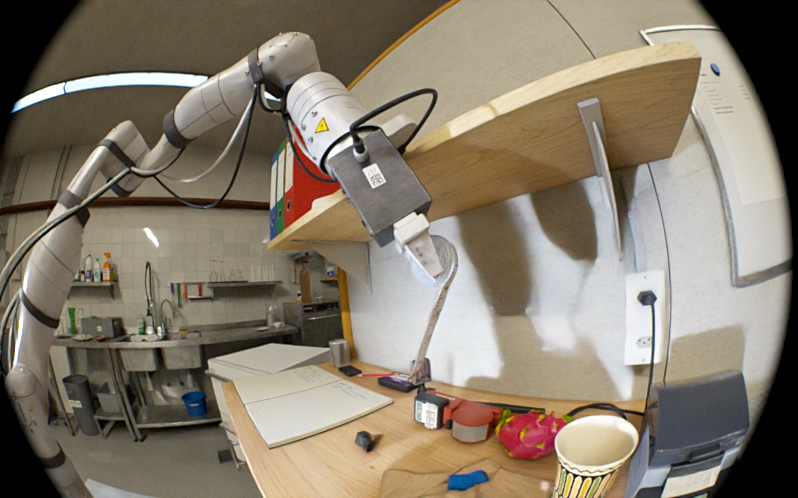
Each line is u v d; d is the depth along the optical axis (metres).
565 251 0.405
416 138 0.689
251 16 0.922
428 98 0.646
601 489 0.098
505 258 0.505
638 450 0.120
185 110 0.214
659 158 0.230
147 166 0.239
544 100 0.174
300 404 0.513
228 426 1.174
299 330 2.260
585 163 0.300
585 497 0.104
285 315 2.567
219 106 0.231
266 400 0.523
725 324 0.123
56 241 0.104
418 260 0.197
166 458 0.937
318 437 0.386
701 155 0.156
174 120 0.219
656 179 0.251
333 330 2.428
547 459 0.232
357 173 0.198
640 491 0.061
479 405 0.389
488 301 0.535
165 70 1.014
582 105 0.163
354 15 1.126
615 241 0.322
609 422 0.155
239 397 0.544
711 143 0.123
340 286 1.001
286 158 0.689
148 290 1.715
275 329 2.188
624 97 0.135
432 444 0.346
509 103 0.196
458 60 0.553
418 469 0.283
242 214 2.515
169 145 0.237
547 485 0.175
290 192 0.644
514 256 0.489
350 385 0.636
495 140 0.256
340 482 0.259
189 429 1.459
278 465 0.287
